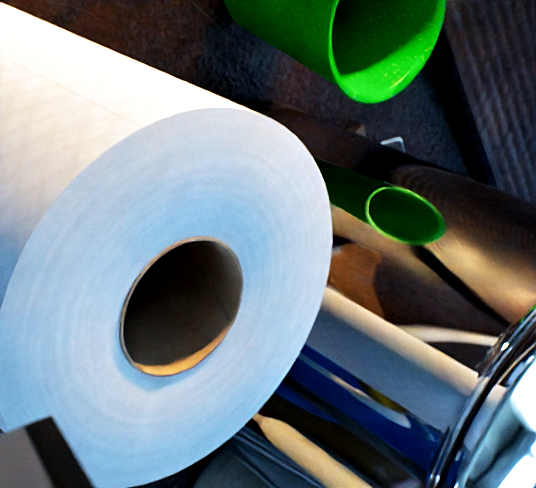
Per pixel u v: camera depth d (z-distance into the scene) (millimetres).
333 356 436
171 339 310
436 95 702
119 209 257
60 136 259
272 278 307
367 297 436
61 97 274
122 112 260
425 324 414
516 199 478
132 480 302
